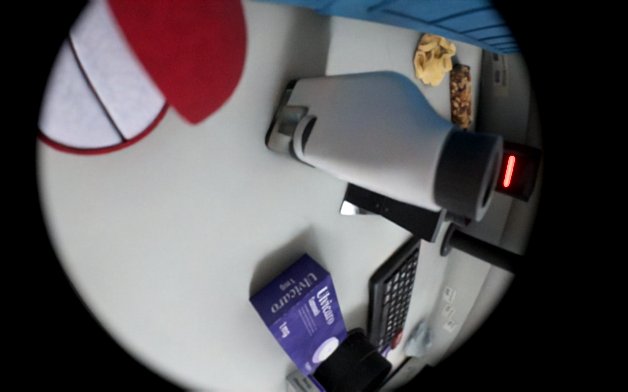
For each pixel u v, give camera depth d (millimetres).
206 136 124
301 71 152
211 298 148
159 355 131
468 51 335
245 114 135
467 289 521
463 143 64
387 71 92
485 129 422
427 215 198
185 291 135
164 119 110
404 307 363
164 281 126
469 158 61
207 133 124
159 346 130
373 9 79
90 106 66
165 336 132
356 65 182
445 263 532
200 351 151
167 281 127
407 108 78
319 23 152
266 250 168
